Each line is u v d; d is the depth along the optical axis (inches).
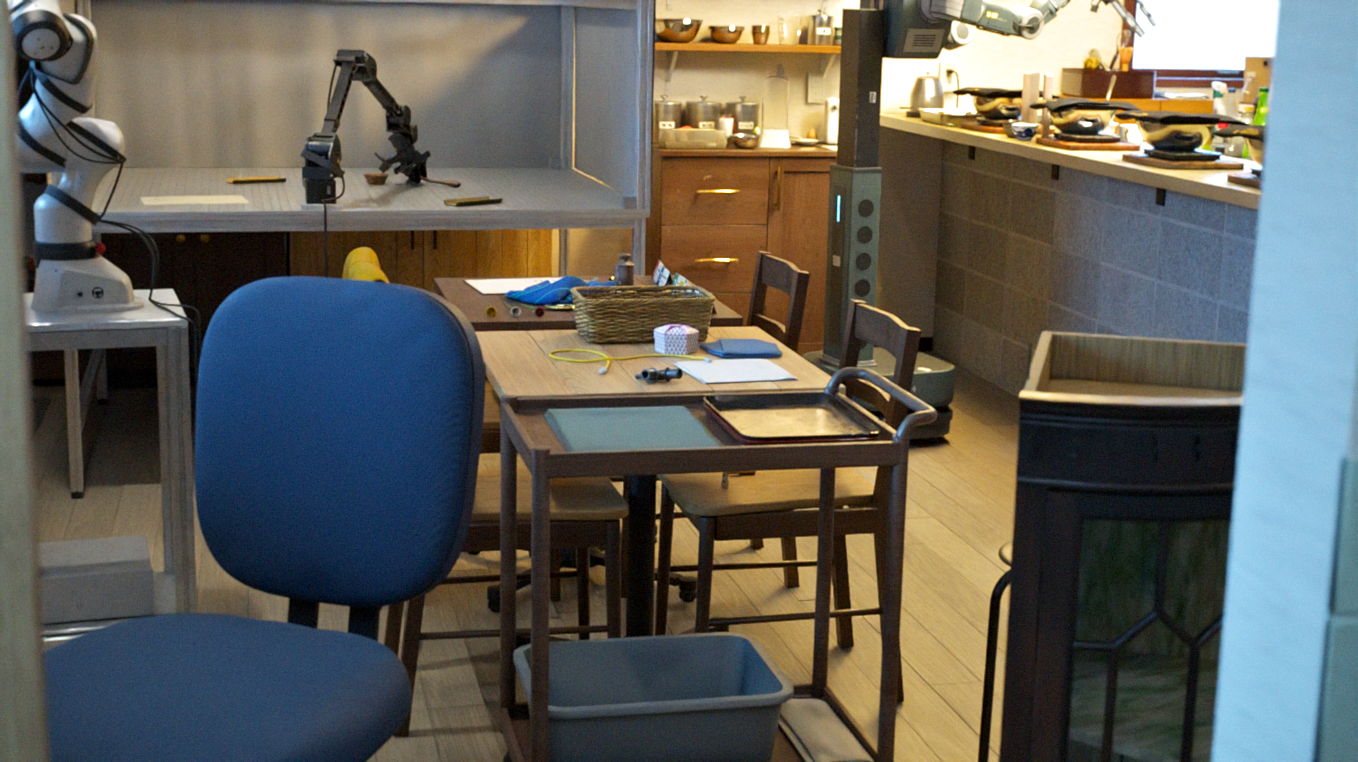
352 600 107.16
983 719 134.70
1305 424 44.40
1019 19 234.32
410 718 144.29
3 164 39.76
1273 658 46.07
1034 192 266.53
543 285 179.24
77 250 148.22
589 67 252.62
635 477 151.31
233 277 263.90
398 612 156.23
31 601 41.80
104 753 87.98
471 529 142.18
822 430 125.97
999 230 279.56
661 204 275.96
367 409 105.59
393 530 105.48
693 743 125.26
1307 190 44.07
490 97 261.58
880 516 149.91
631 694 135.67
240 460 108.39
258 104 253.88
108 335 145.15
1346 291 42.60
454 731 145.74
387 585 106.06
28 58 137.02
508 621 133.97
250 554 108.64
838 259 240.00
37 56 136.90
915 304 306.26
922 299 306.37
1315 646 44.21
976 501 216.31
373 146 258.80
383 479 105.43
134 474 219.43
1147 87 296.82
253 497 108.13
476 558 190.15
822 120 296.22
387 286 106.57
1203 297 219.70
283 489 107.36
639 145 215.63
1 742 42.28
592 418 128.89
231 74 252.25
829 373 240.11
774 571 188.19
